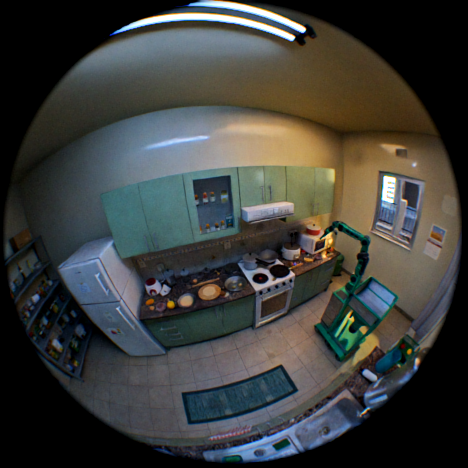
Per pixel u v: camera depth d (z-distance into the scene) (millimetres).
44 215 841
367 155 1576
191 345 1636
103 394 547
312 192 1651
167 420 557
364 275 2077
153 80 571
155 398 807
